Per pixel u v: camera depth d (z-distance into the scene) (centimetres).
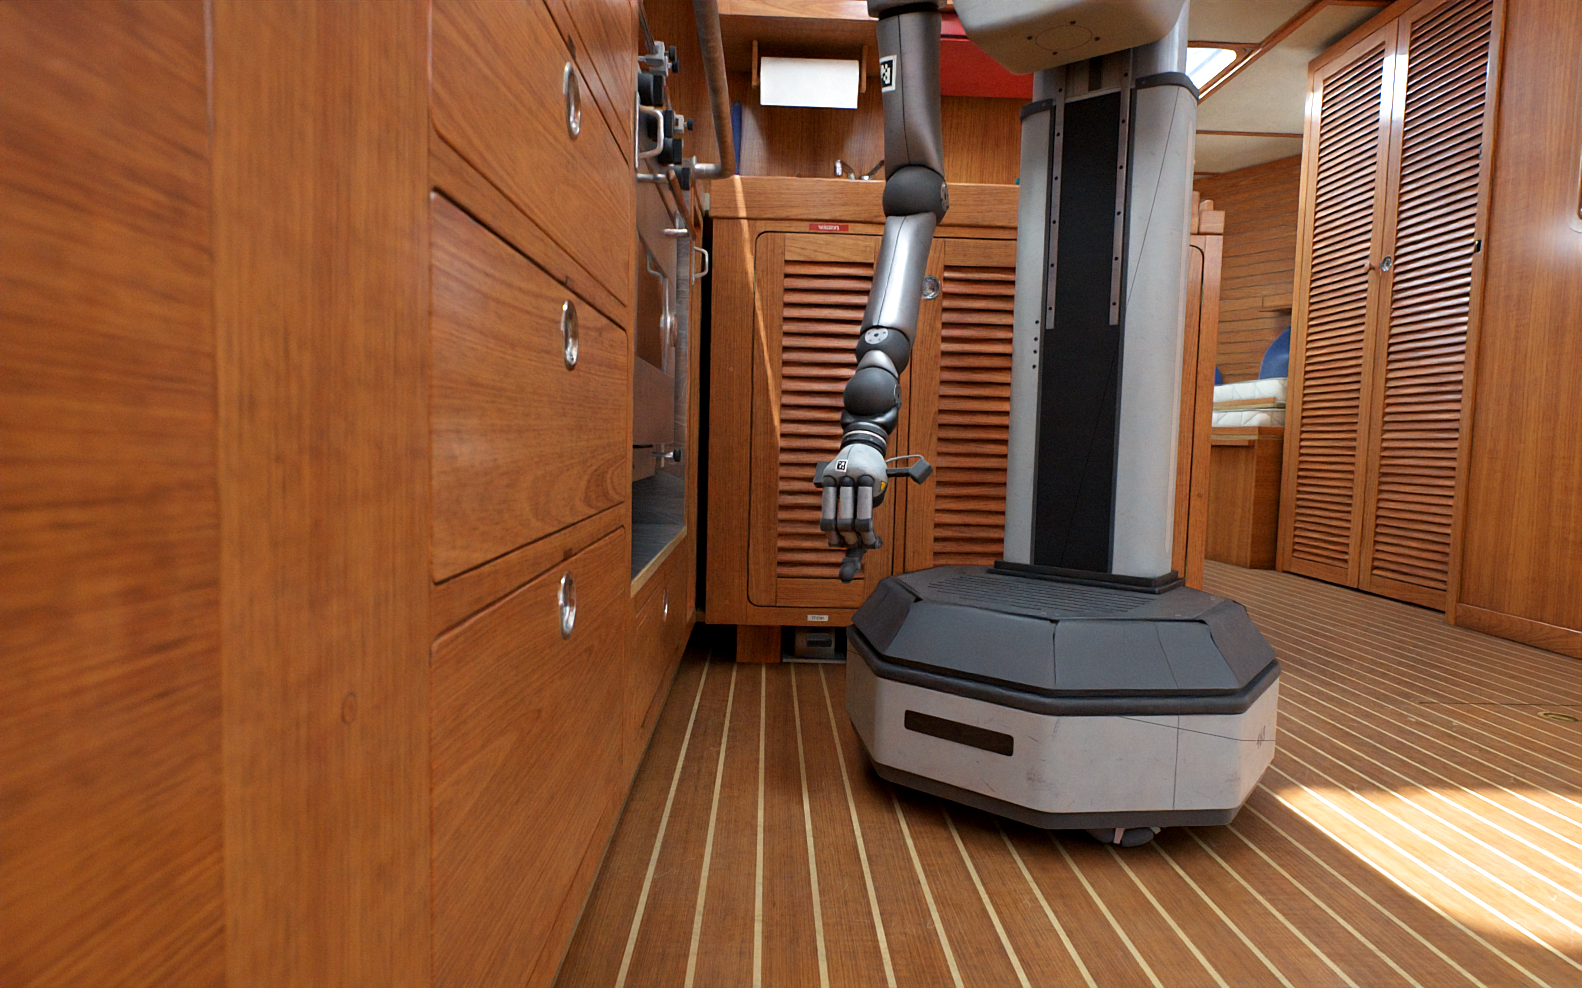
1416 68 270.0
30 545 16.1
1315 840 103.0
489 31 40.9
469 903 41.0
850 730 137.6
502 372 44.1
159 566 19.5
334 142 26.8
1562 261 207.4
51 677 16.6
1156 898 88.7
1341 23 300.0
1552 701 164.8
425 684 35.0
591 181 64.4
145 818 19.2
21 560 15.9
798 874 91.6
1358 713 153.9
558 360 55.7
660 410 124.4
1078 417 123.8
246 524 22.7
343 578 28.0
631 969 74.5
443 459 36.4
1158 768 95.5
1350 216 299.3
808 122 222.7
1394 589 272.7
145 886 19.3
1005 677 97.4
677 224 133.8
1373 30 288.5
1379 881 93.5
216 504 21.5
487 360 41.7
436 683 36.2
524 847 50.4
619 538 80.4
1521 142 219.6
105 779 18.0
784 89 202.5
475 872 41.7
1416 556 264.3
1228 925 84.0
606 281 71.2
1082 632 97.9
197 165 20.5
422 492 34.2
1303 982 75.3
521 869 49.8
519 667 48.5
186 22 20.0
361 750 29.5
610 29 70.2
